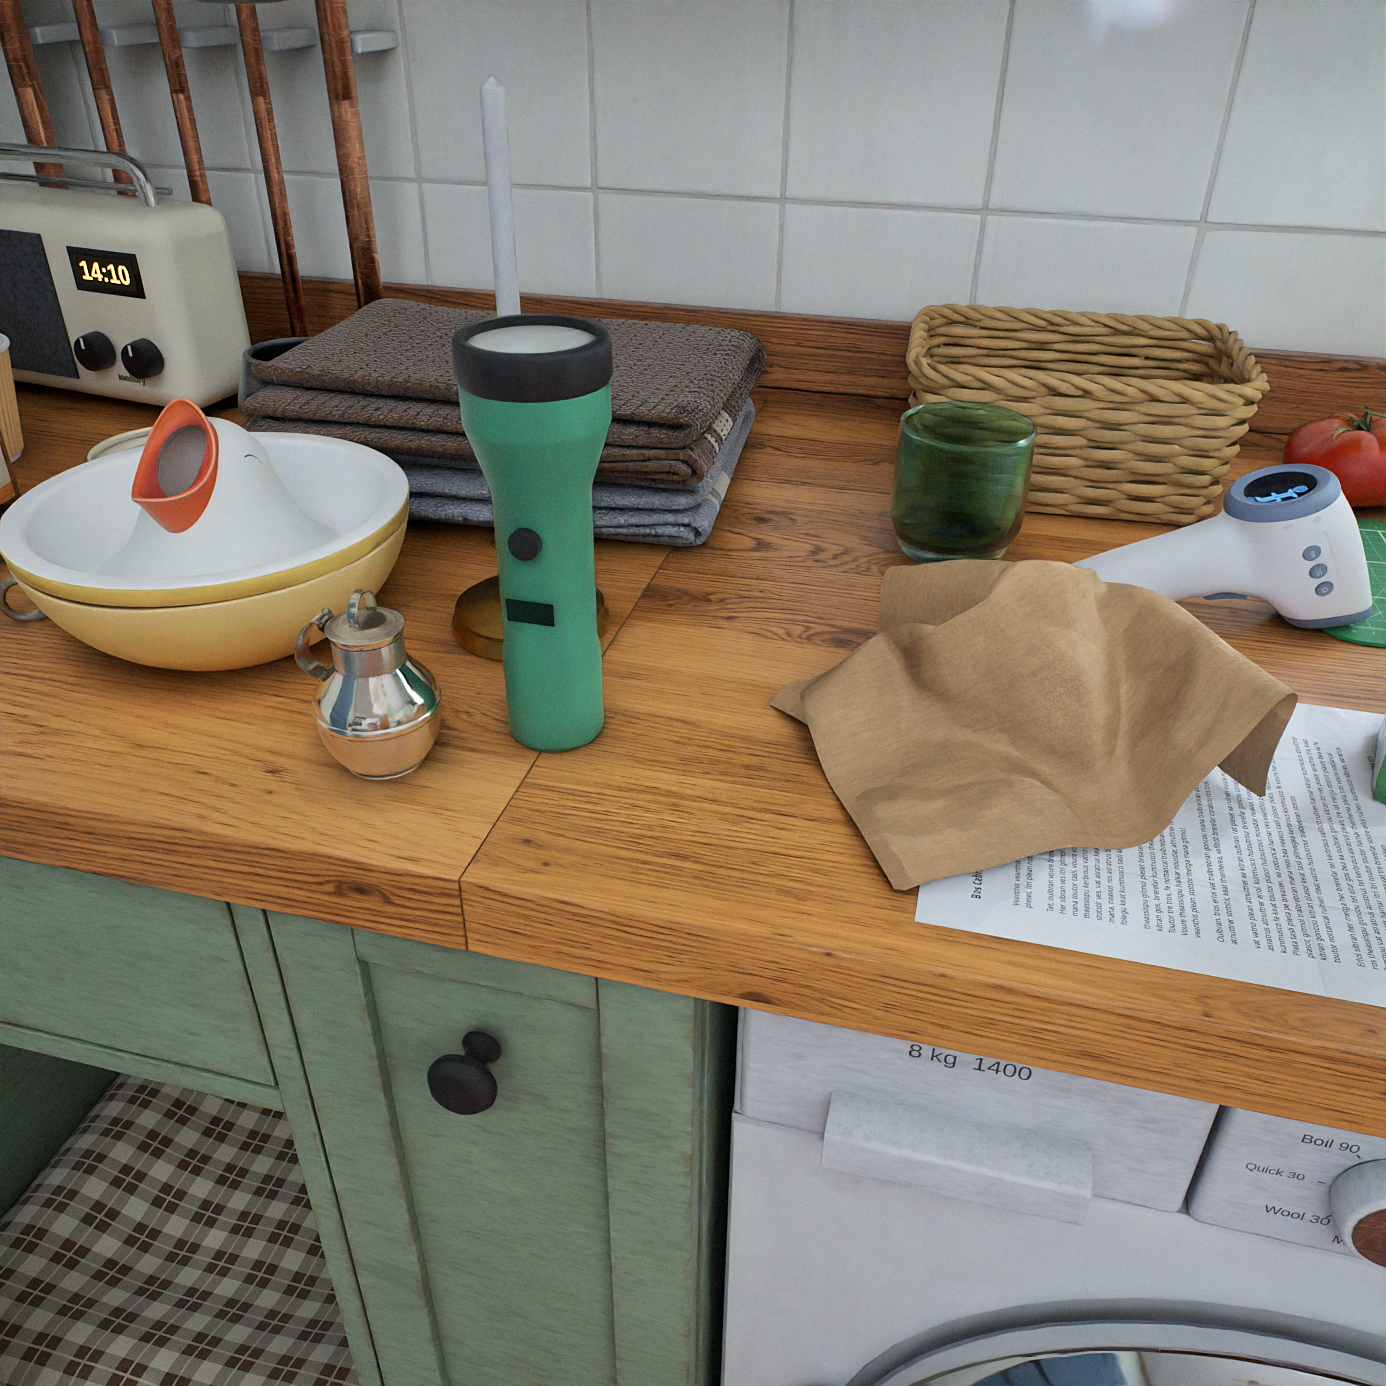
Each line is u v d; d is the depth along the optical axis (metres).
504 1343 0.736
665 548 0.743
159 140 1.015
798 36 0.850
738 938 0.456
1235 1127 0.514
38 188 0.927
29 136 0.957
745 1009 0.557
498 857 0.492
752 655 0.632
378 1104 0.621
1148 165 0.835
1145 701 0.524
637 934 0.469
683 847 0.498
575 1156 0.614
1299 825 0.513
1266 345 0.877
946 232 0.892
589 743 0.562
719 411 0.734
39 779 0.535
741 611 0.674
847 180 0.891
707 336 0.834
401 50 0.925
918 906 0.468
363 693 0.508
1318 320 0.859
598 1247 0.653
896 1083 0.554
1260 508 0.617
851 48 0.845
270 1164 1.324
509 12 0.891
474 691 0.600
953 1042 0.455
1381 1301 0.552
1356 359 0.856
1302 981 0.436
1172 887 0.479
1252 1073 0.425
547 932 0.482
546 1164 0.624
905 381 0.945
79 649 0.633
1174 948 0.450
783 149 0.893
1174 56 0.798
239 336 0.927
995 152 0.856
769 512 0.791
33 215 0.872
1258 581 0.642
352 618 0.501
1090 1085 0.522
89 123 1.025
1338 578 0.632
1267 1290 0.568
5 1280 1.167
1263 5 0.771
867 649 0.556
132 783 0.533
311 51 0.943
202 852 0.512
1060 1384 0.591
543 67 0.905
